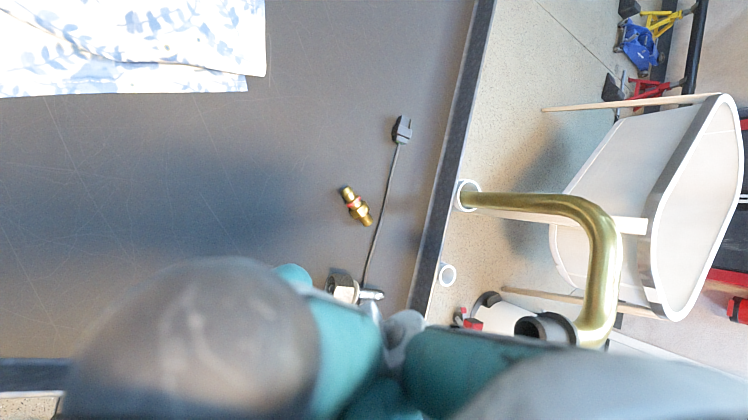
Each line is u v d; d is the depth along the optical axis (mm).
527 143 1651
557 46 1732
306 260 259
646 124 1169
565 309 1924
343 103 267
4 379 164
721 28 1989
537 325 143
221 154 223
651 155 1020
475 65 311
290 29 242
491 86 1495
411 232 309
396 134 284
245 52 221
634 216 888
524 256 1693
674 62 2184
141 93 199
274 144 241
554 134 1763
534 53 1638
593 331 163
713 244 1102
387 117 288
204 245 221
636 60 2096
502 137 1553
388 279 299
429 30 306
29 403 767
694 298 1007
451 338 58
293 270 127
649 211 841
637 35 1916
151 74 200
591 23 1886
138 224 202
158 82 202
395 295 304
